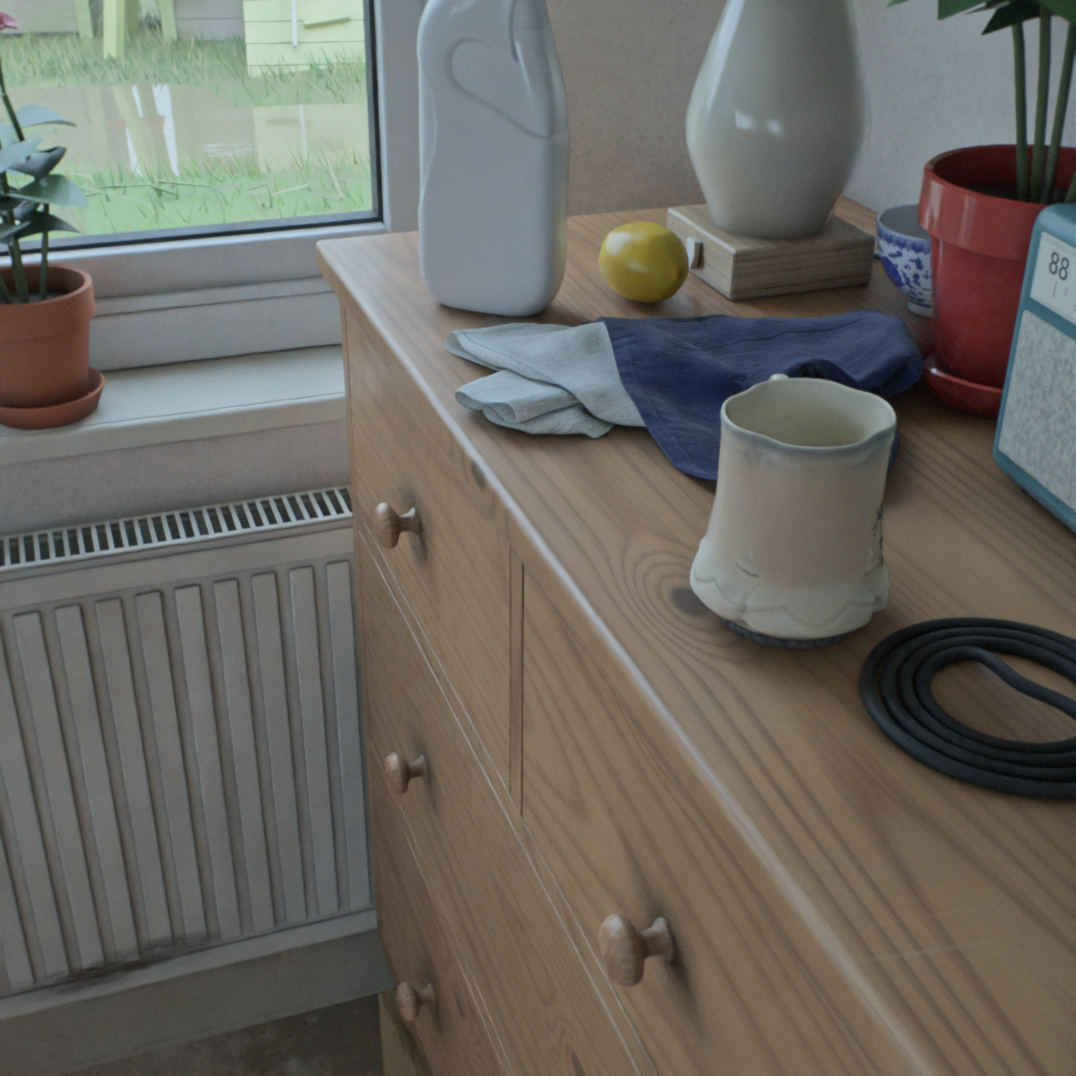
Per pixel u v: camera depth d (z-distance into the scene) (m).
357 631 1.329
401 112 1.337
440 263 0.933
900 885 0.474
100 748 1.288
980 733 0.538
